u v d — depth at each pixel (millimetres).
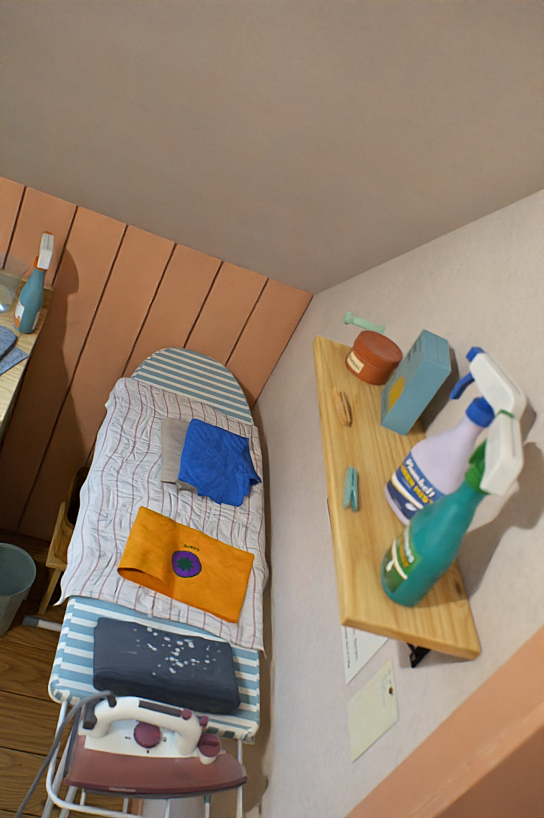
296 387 1924
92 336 2102
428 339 1150
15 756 2026
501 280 1140
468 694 898
